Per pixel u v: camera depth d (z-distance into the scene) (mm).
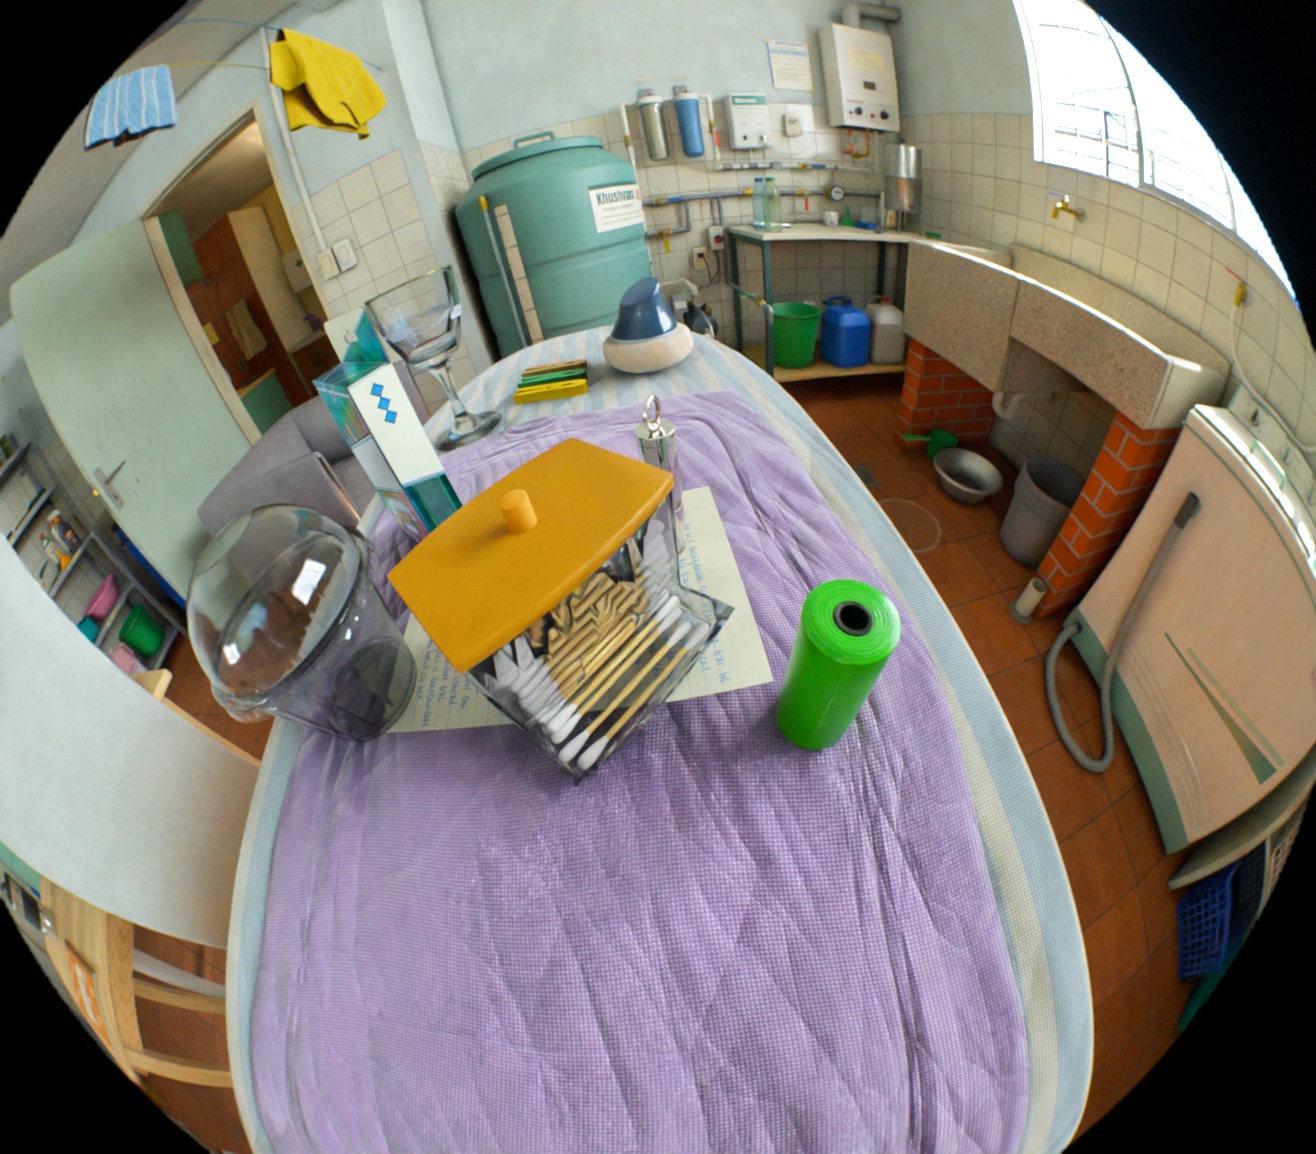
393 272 1274
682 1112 62
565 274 1280
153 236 773
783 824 122
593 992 94
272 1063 56
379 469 191
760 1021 80
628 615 162
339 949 102
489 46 961
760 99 1187
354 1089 59
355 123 640
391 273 1275
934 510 1367
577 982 96
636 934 106
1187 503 404
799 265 1879
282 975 89
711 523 224
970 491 1268
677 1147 52
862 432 1765
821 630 100
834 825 118
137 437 937
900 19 691
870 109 1117
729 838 123
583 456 154
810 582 186
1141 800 517
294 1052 64
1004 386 936
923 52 757
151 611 1613
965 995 65
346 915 112
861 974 83
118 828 164
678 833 127
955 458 1450
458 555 129
